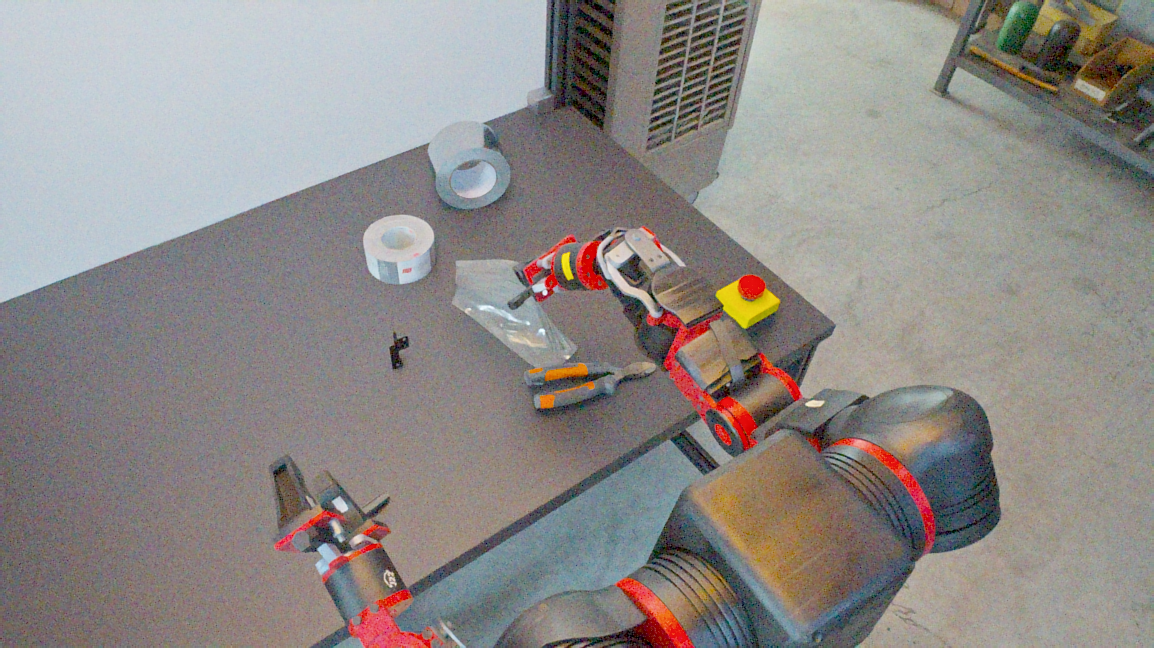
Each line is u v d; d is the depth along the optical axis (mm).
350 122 1413
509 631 499
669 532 541
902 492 556
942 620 1763
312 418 1129
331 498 763
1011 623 1764
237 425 1116
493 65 1520
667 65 2020
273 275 1303
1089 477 2019
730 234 2547
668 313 859
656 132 2164
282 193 1422
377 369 1190
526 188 1472
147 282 1281
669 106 2158
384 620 649
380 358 1203
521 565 1804
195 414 1124
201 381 1161
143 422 1112
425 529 1028
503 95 1582
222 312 1247
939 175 2794
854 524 509
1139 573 1854
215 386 1157
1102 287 2469
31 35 1038
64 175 1176
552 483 1080
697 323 836
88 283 1274
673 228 1419
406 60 1400
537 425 1139
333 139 1414
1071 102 2821
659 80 2061
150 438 1096
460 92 1515
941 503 574
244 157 1333
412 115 1483
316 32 1270
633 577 525
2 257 1197
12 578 961
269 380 1168
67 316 1228
